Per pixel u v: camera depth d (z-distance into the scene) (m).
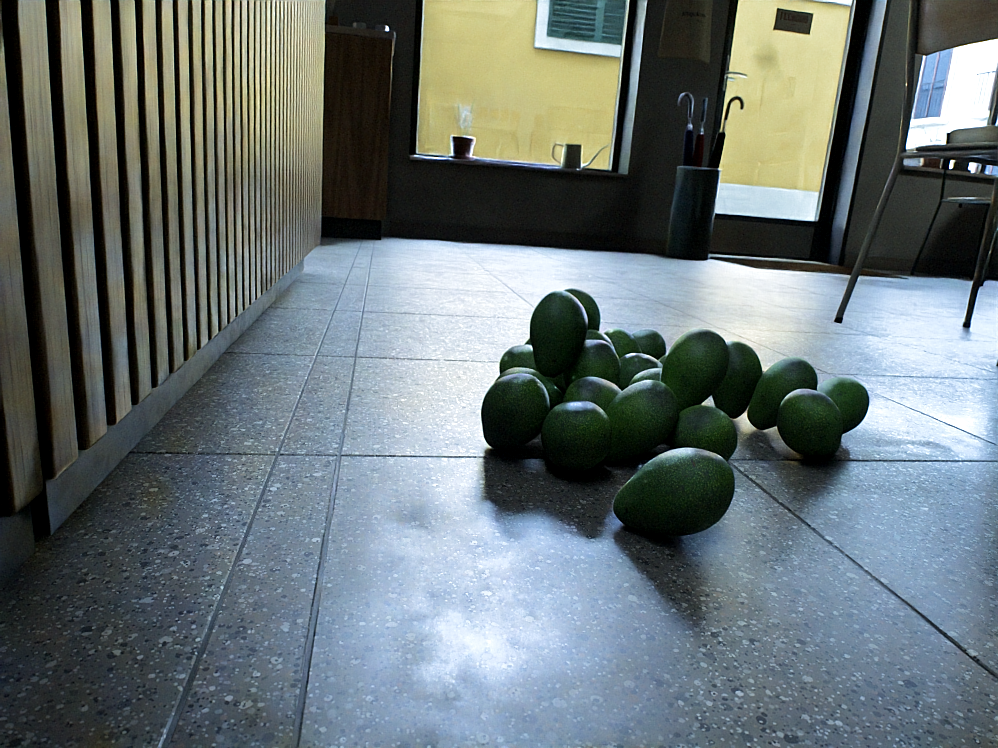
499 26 6.000
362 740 0.317
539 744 0.323
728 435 0.644
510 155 6.305
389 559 0.477
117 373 0.463
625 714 0.347
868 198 4.079
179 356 0.609
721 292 2.261
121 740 0.305
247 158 0.882
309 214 1.672
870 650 0.412
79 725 0.311
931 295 2.766
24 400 0.339
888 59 3.876
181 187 0.600
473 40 5.998
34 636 0.368
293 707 0.334
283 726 0.322
